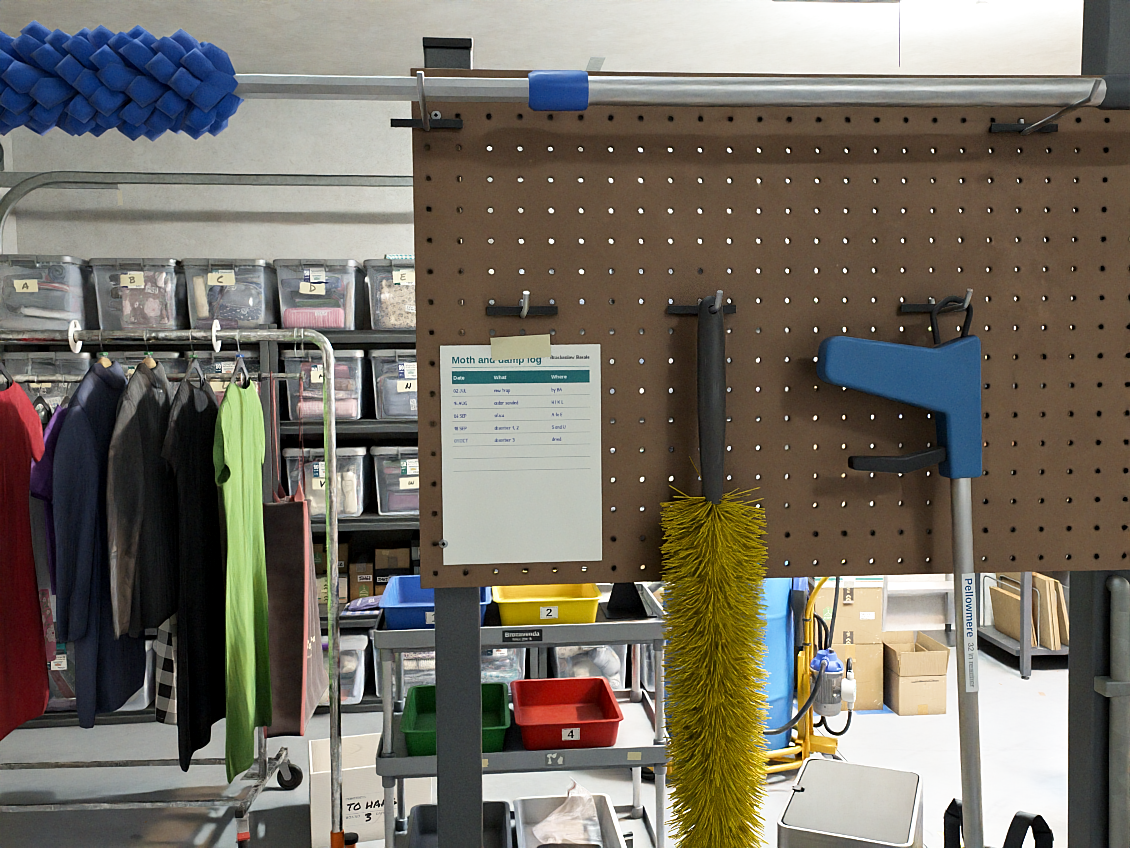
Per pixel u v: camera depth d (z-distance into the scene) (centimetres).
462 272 89.3
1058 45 477.9
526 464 88.1
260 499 303.2
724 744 82.9
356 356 482.2
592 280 87.8
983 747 443.6
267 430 479.9
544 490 88.4
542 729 294.5
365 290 552.7
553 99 79.0
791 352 89.8
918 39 464.2
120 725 480.6
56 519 259.7
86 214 537.7
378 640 282.3
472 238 86.7
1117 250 91.9
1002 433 91.9
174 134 539.3
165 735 466.8
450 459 87.5
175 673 359.8
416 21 431.0
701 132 88.0
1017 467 92.2
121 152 537.5
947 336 91.0
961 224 90.5
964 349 85.5
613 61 491.0
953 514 87.4
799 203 89.1
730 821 82.8
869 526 91.3
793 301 89.5
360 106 547.0
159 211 540.8
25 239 535.7
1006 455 92.1
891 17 433.5
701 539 82.2
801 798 218.1
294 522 364.8
